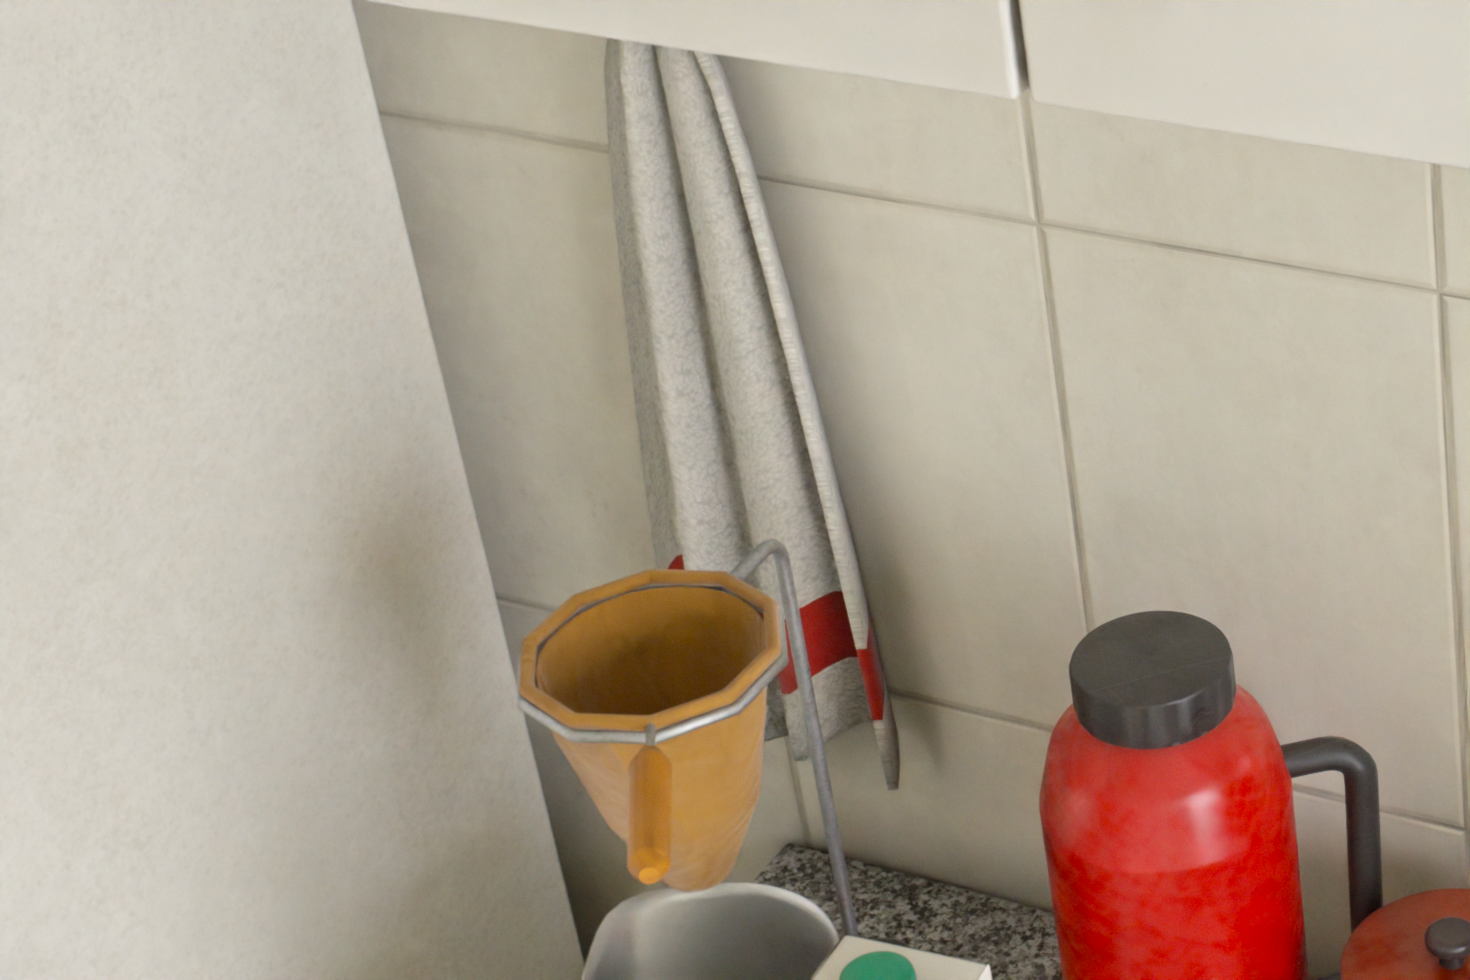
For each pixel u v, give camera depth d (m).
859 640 1.614
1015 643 1.613
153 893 1.471
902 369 1.550
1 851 1.381
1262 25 0.968
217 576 1.475
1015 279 1.489
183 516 1.448
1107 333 1.482
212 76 1.418
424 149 1.615
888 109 1.470
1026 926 1.688
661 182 1.516
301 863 1.563
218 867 1.509
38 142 1.333
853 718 1.657
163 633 1.449
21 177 1.327
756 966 1.550
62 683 1.397
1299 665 1.537
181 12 1.394
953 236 1.492
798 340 1.543
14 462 1.350
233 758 1.506
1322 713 1.546
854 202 1.508
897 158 1.483
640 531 1.692
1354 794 1.471
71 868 1.421
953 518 1.587
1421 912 1.494
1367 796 1.471
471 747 1.671
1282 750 1.457
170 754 1.466
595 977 1.487
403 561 1.595
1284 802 1.441
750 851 1.788
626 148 1.521
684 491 1.602
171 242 1.412
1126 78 1.000
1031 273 1.483
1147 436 1.504
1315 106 0.974
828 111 1.486
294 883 1.561
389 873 1.627
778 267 1.522
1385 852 1.576
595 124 1.555
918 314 1.527
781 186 1.523
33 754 1.388
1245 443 1.480
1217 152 1.402
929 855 1.724
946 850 1.716
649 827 1.263
